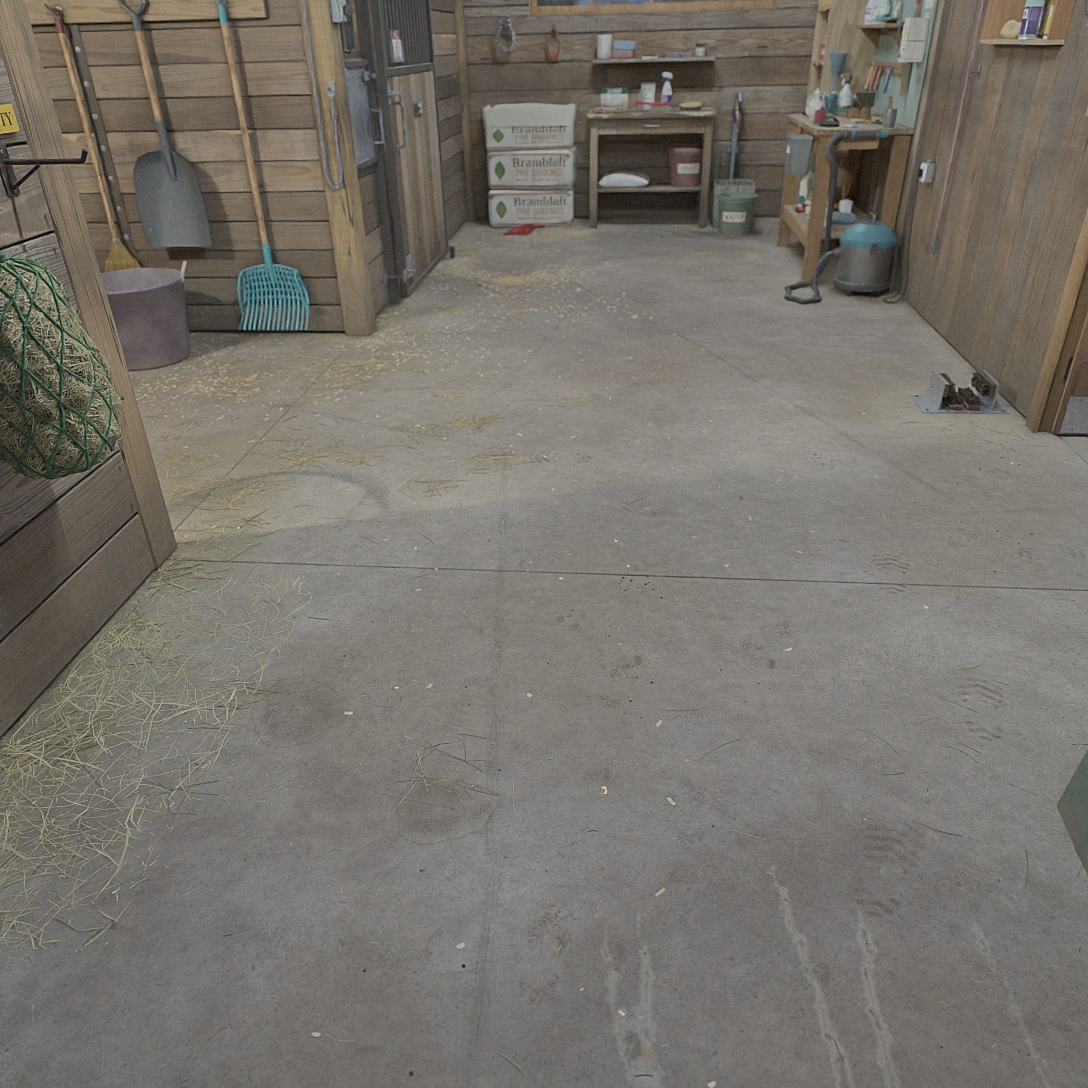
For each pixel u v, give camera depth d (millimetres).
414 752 1910
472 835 1706
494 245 6643
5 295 1654
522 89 7087
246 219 4413
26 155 1983
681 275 5670
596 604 2393
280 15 3926
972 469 3073
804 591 2425
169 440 3469
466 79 7032
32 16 4002
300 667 2181
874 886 1583
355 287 4517
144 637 2302
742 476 3067
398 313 5028
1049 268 3278
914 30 4701
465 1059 1331
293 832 1723
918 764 1844
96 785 1846
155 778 1860
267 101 4118
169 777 1861
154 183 4317
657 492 2974
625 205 7471
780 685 2078
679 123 6677
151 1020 1396
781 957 1466
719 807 1754
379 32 4462
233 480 3129
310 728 1985
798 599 2392
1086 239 2980
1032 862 1621
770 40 6741
